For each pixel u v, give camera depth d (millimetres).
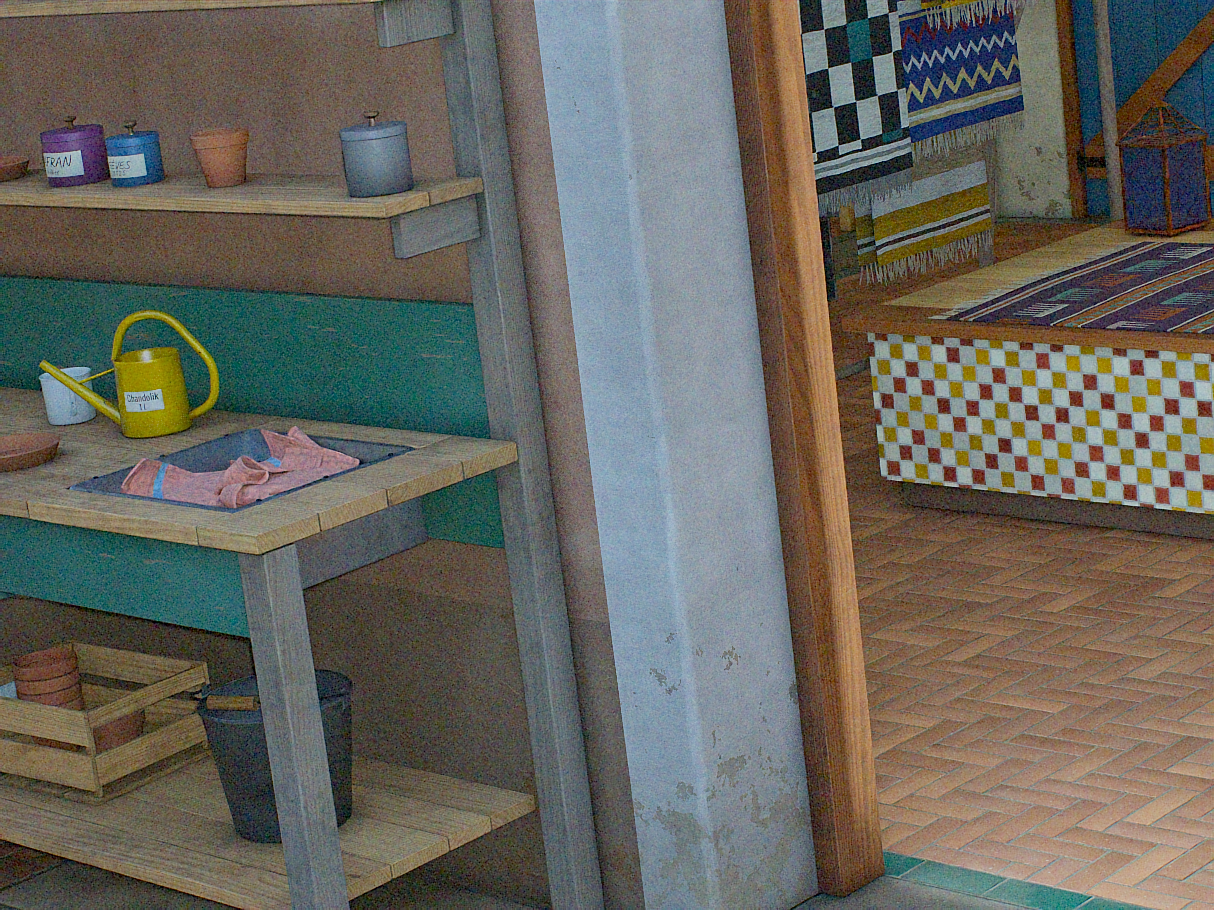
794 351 4307
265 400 4697
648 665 4320
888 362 6568
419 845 4317
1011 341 6267
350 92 4446
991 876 4519
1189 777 4828
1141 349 6041
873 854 4551
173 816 4568
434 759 4725
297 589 3996
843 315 8909
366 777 4638
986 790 4882
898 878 4562
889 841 4711
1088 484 6272
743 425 4312
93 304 4953
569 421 4300
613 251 4149
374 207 4071
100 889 4920
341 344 4530
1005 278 6805
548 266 4248
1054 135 10040
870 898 4492
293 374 4631
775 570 4395
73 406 4747
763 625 4384
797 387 4319
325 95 4487
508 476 4325
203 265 4808
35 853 5129
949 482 6536
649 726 4354
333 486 4151
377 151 4111
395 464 4237
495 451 4258
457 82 4183
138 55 4781
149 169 4559
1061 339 6174
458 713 4653
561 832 4451
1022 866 4544
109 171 4699
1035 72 10026
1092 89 9906
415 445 4342
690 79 4163
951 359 6442
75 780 4678
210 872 4311
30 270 5151
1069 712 5204
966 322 6373
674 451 4203
